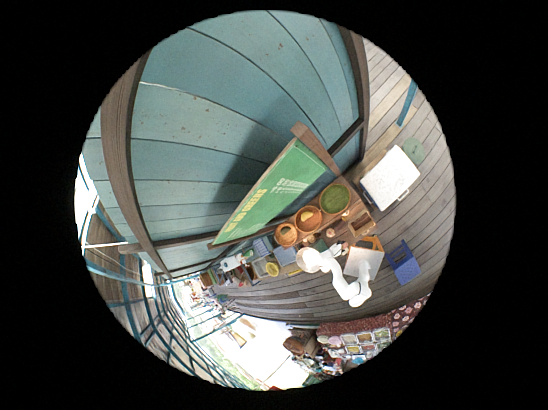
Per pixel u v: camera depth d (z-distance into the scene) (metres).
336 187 0.713
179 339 1.400
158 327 0.950
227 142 0.348
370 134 1.191
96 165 0.100
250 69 0.179
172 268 1.288
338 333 0.998
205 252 1.326
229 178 0.499
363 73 0.198
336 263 0.638
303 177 0.474
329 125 0.494
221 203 0.627
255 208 0.493
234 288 3.970
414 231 0.791
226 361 23.995
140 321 0.532
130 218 0.268
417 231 0.753
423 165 0.657
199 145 0.302
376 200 0.817
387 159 0.706
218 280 1.541
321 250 0.962
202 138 0.289
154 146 0.214
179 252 0.904
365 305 1.123
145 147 0.196
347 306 1.351
